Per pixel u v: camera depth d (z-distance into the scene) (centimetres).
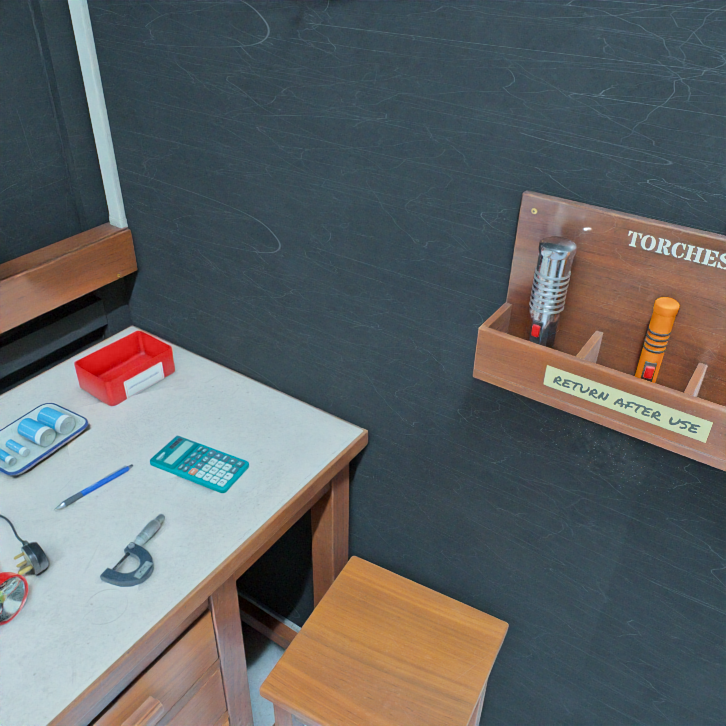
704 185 78.9
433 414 119.3
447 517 129.3
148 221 139.8
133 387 136.6
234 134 116.0
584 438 103.9
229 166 120.0
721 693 111.2
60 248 134.8
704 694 113.3
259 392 139.3
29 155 129.5
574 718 134.8
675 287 84.6
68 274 134.8
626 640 117.7
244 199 121.6
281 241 121.1
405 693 114.0
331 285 119.1
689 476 96.8
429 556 137.5
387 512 138.7
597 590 116.3
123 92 126.7
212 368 146.0
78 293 138.1
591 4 77.1
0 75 120.4
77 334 148.7
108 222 145.4
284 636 173.9
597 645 122.2
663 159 80.1
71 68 127.9
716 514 97.1
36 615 96.2
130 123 129.5
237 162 118.5
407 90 94.4
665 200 82.0
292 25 100.0
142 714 100.9
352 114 101.1
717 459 82.3
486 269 100.2
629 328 90.4
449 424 118.2
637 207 84.2
